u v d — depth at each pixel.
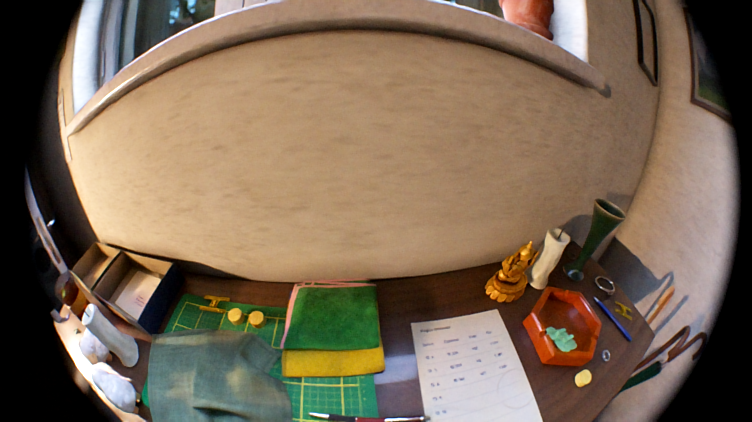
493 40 0.167
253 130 0.205
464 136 0.241
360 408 0.150
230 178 0.226
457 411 0.141
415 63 0.195
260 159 0.222
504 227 0.329
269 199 0.248
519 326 0.236
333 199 0.260
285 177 0.237
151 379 0.079
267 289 0.300
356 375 0.190
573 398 0.100
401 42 0.182
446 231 0.311
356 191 0.259
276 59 0.173
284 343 0.204
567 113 0.238
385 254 0.317
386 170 0.250
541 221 0.342
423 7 0.143
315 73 0.188
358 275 0.334
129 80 0.104
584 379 0.111
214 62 0.157
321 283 0.317
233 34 0.129
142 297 0.189
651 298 0.248
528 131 0.247
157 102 0.154
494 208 0.303
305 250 0.295
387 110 0.217
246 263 0.296
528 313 0.249
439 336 0.242
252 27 0.130
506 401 0.138
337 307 0.265
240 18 0.122
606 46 0.174
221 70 0.164
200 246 0.270
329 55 0.181
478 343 0.224
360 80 0.198
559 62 0.172
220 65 0.161
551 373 0.151
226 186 0.230
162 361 0.116
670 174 0.233
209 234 0.261
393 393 0.171
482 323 0.253
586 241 0.277
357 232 0.289
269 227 0.268
